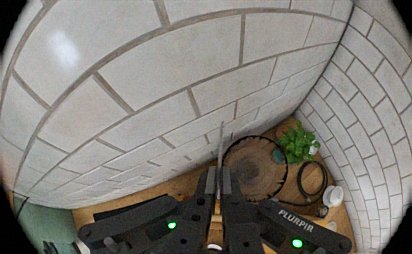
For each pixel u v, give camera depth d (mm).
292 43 154
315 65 261
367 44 114
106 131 136
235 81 177
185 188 493
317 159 469
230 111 245
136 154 215
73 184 184
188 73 131
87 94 85
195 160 420
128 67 92
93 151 146
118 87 101
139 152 214
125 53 82
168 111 165
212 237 377
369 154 196
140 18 65
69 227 277
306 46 173
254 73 180
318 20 123
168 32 87
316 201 368
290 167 480
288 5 93
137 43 81
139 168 274
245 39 123
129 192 445
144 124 162
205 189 73
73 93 74
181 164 390
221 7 82
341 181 345
